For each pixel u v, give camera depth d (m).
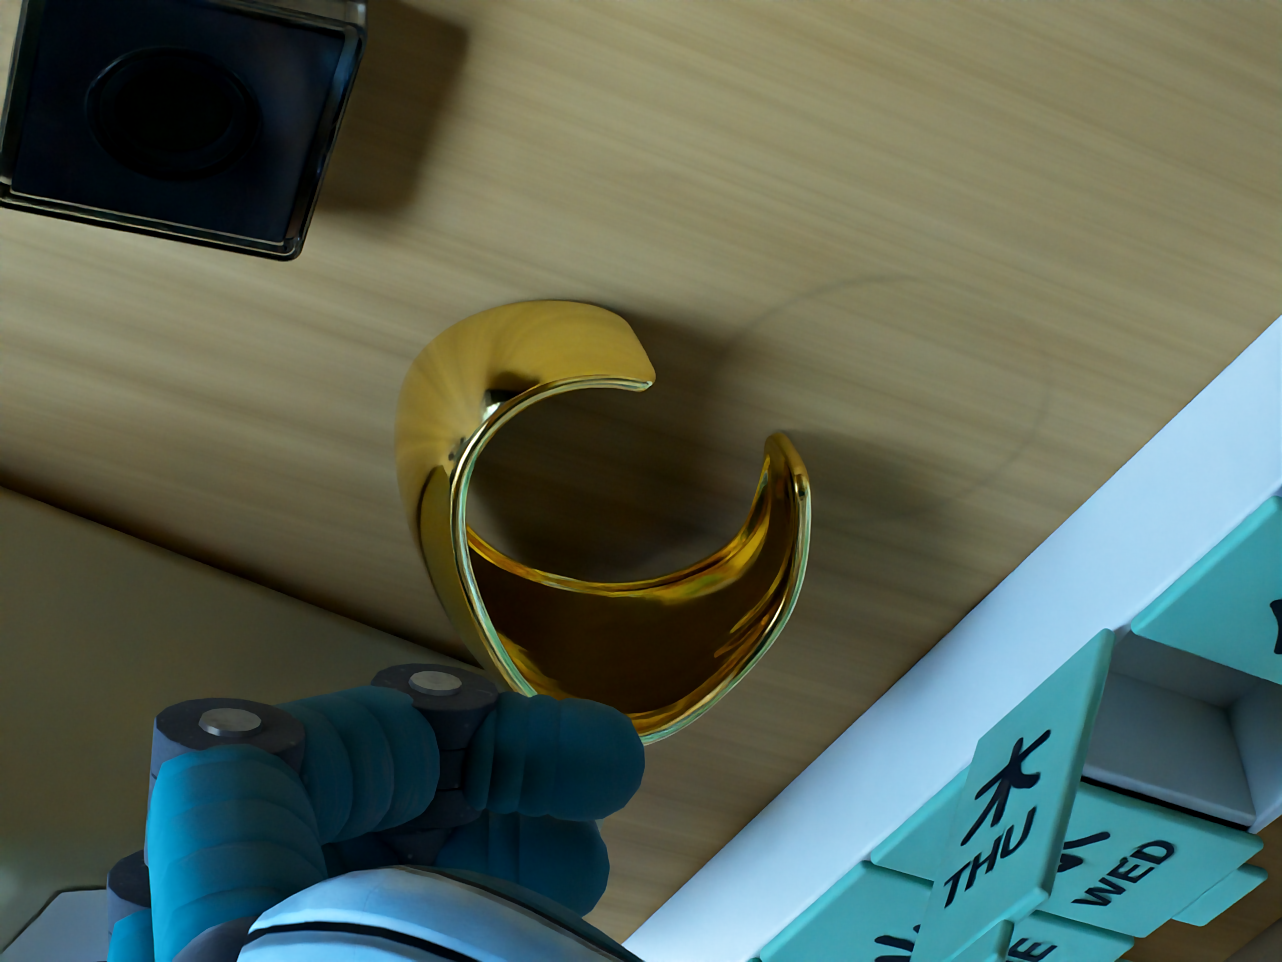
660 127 0.321
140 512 0.371
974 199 0.335
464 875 0.170
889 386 0.362
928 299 0.349
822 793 0.428
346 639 0.383
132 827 0.336
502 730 0.223
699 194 0.330
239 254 0.333
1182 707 0.420
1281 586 0.358
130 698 0.349
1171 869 0.416
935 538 0.389
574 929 0.166
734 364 0.356
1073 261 0.345
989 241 0.341
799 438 0.369
